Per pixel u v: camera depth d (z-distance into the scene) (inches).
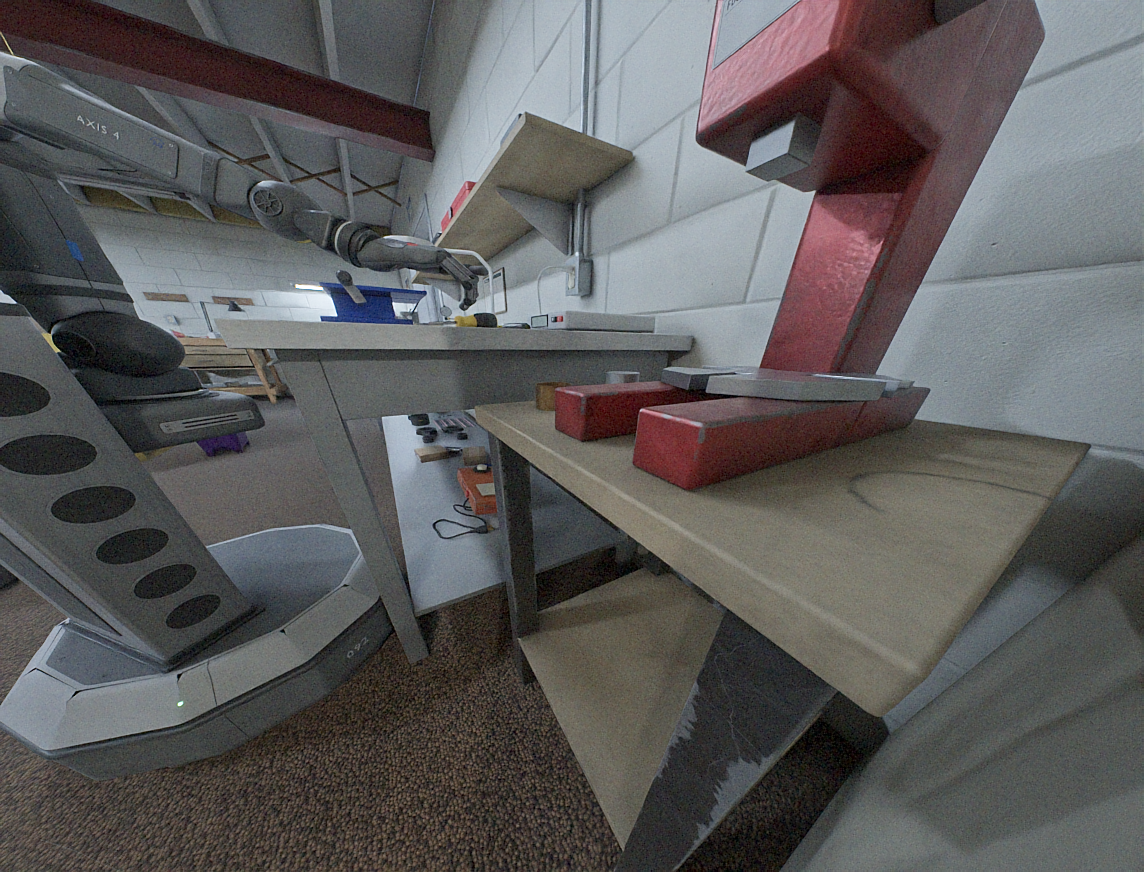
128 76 49.57
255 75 54.78
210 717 18.79
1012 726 8.52
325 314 156.90
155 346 18.46
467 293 17.86
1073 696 7.30
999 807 6.51
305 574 26.96
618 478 7.08
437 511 40.78
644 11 22.35
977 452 9.17
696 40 19.96
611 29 24.93
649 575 29.07
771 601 4.04
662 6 21.23
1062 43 10.60
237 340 12.88
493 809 19.09
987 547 4.77
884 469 7.80
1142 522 11.43
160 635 18.56
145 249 122.93
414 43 58.36
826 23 5.18
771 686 4.83
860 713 21.44
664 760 8.34
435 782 20.24
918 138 7.20
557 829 18.34
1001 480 7.23
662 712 18.22
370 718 23.64
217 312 139.29
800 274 10.62
